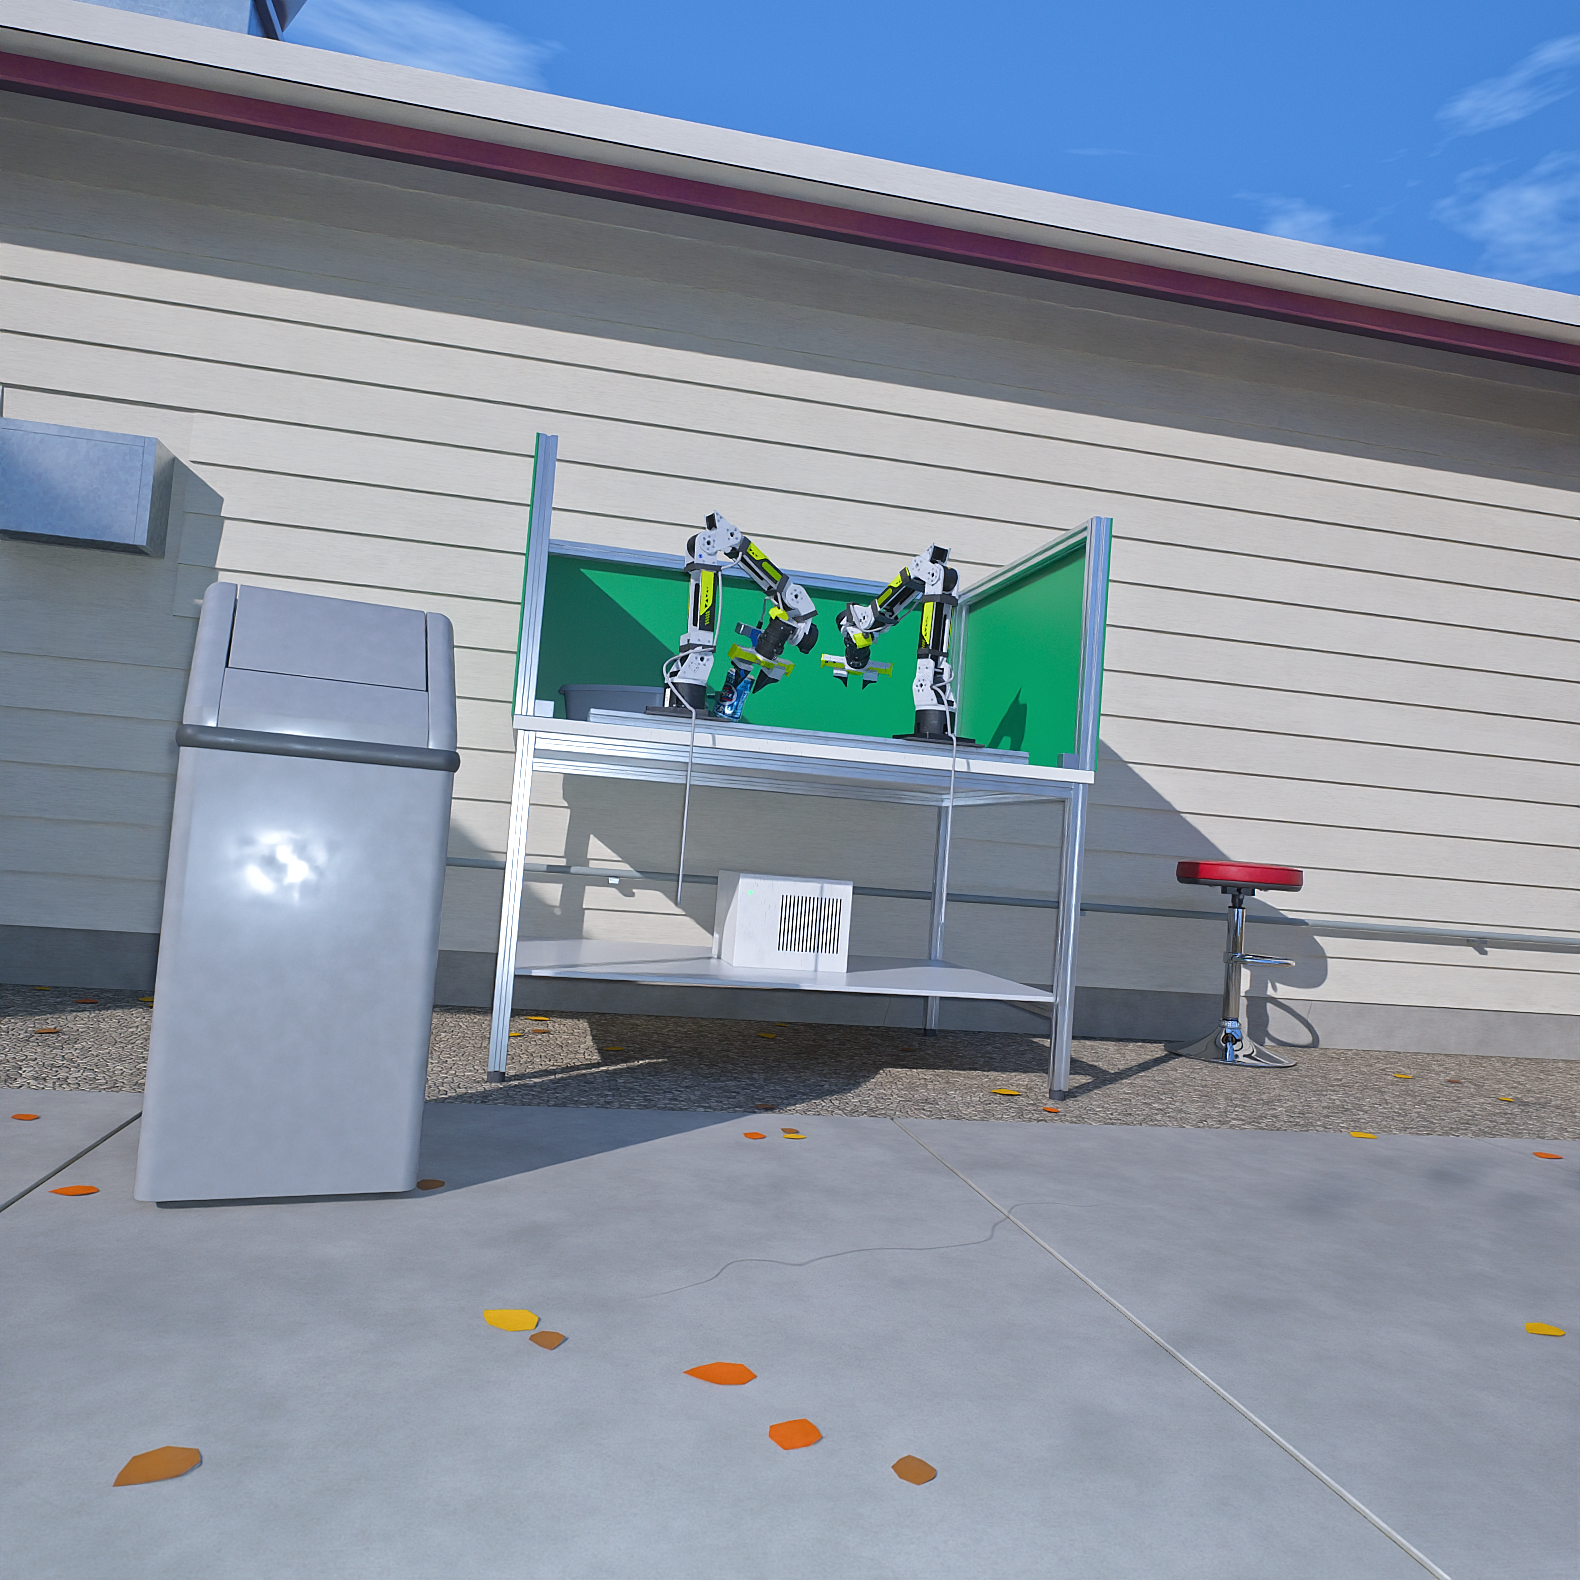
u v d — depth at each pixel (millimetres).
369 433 3535
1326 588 4149
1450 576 4246
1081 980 3912
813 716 3637
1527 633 4302
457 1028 3123
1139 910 3908
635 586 3530
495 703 3580
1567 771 4323
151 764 3377
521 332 3630
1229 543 4077
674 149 3264
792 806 3744
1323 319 3792
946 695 2833
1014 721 3294
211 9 3456
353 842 1628
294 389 3495
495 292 3616
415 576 3540
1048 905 3846
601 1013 3590
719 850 3693
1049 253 3594
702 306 3747
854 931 3774
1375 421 4213
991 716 3463
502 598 3586
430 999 1672
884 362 3853
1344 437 4179
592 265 3676
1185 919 4000
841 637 3666
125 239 3412
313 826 1608
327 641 1715
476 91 3163
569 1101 2364
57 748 3332
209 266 3463
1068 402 3985
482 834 3553
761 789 3545
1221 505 4074
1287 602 4115
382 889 1642
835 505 3812
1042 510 3947
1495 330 3899
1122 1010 3944
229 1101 1561
